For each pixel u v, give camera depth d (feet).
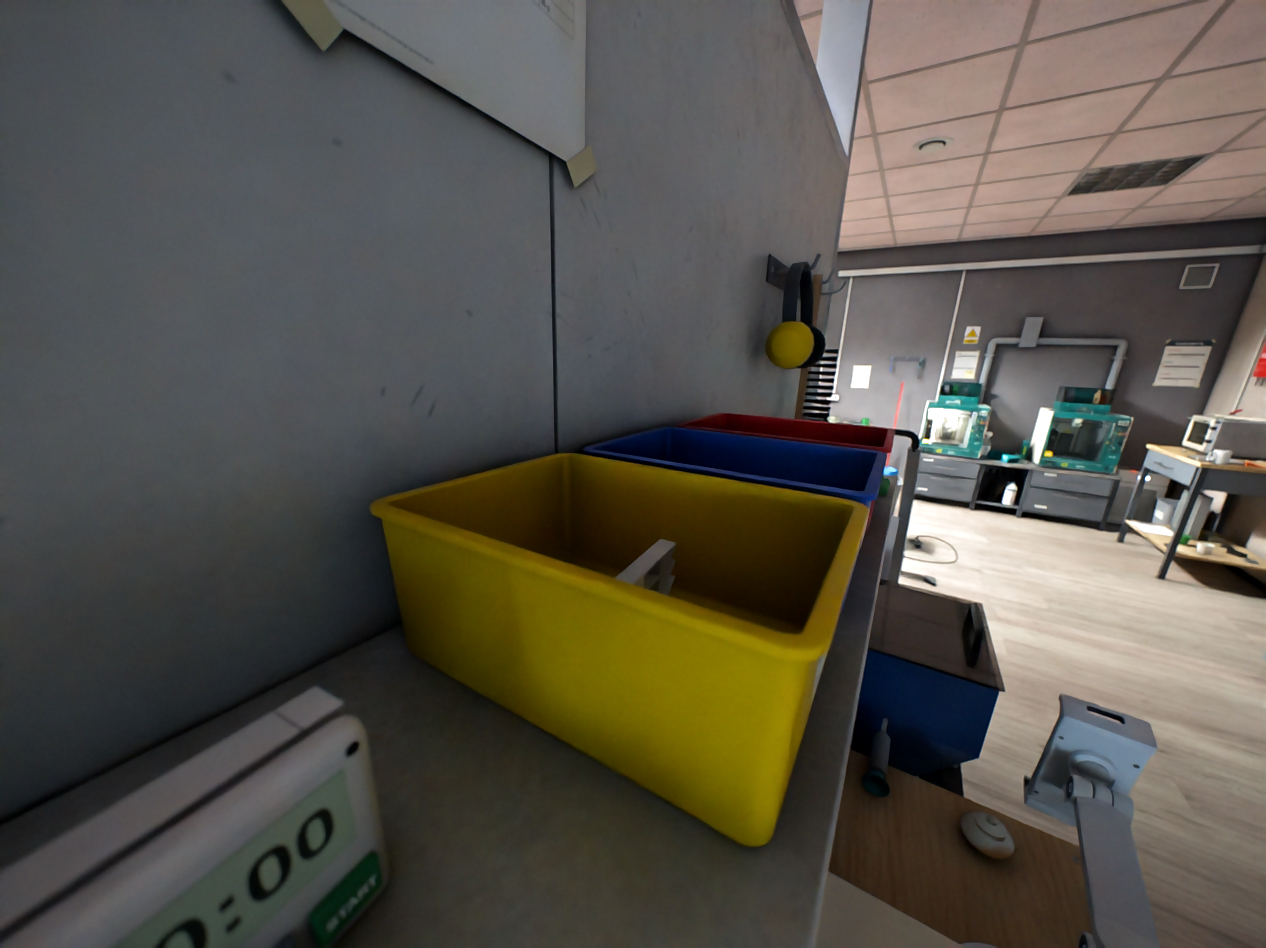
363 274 0.721
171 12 0.505
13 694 0.492
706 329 1.887
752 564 0.887
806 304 2.682
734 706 0.440
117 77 0.481
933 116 8.082
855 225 14.705
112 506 0.531
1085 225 13.991
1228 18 5.644
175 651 0.603
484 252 0.905
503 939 0.407
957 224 14.271
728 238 1.919
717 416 1.905
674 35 1.332
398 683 0.713
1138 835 4.994
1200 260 13.488
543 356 1.097
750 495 0.863
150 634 0.579
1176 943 4.061
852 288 18.311
